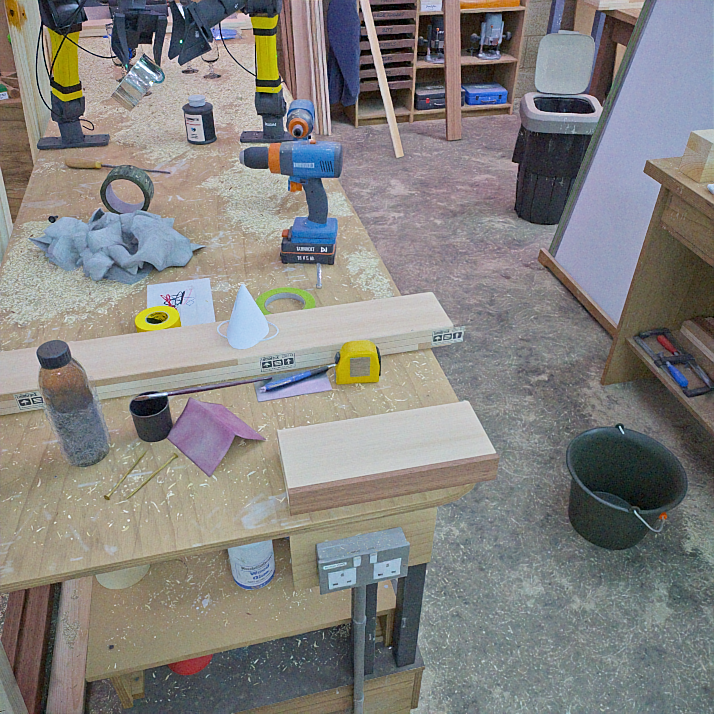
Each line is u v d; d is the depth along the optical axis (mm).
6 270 1405
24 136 3225
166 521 899
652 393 2439
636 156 2581
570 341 2686
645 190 2535
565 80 3319
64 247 1408
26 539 875
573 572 1846
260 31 1788
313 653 1413
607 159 2744
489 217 3547
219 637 1272
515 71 4654
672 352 2253
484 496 2056
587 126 3099
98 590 1350
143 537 878
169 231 1400
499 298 2932
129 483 951
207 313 1285
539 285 3018
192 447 992
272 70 1848
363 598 1126
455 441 959
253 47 2861
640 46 2556
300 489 885
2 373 1073
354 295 1340
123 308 1299
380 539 1045
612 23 3660
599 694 1585
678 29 2373
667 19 2422
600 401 2403
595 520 1841
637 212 2578
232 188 1733
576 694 1584
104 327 1249
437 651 1666
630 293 2225
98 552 860
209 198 1690
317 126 4490
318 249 1410
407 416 1000
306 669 1386
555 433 2274
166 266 1410
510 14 4606
